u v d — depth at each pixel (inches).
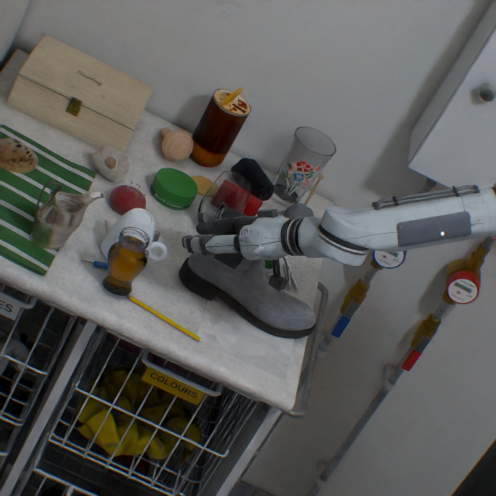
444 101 102.51
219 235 88.47
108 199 100.09
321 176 107.02
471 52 101.34
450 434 124.63
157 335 90.76
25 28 109.80
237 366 91.87
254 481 131.23
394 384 119.73
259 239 86.14
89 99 103.00
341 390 123.90
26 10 108.95
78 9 108.21
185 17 107.17
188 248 90.04
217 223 91.76
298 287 101.98
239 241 86.95
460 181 104.16
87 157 103.04
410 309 118.18
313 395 124.69
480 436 124.23
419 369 121.36
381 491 129.45
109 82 106.12
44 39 106.84
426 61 105.98
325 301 110.34
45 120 103.90
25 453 100.10
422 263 115.58
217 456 101.87
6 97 104.49
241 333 94.77
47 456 121.87
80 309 90.01
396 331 119.61
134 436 101.06
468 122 101.50
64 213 90.50
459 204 83.78
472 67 99.19
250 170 107.64
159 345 90.58
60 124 103.88
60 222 90.85
